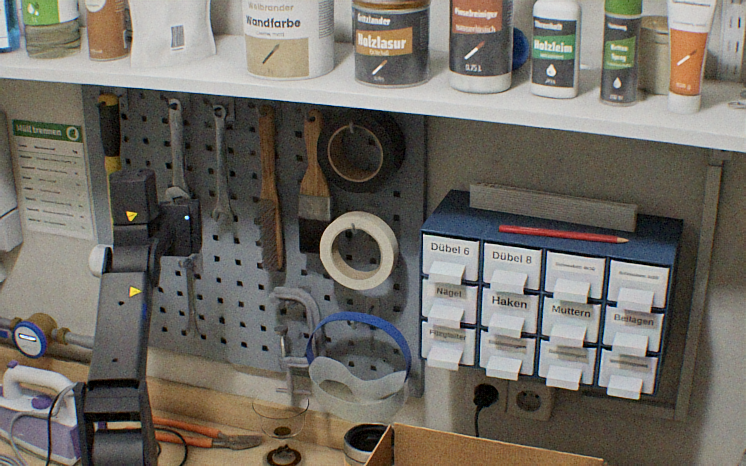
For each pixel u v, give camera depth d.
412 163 1.557
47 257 1.900
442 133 1.543
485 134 1.521
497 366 1.465
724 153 1.397
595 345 1.539
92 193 1.805
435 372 1.710
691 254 1.484
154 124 1.683
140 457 1.147
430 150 1.560
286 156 1.624
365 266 1.654
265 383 1.838
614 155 1.467
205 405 1.883
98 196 1.779
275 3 1.304
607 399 1.604
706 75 1.377
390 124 1.503
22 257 1.922
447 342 1.498
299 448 1.822
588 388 1.627
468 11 1.247
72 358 1.979
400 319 1.670
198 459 1.791
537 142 1.499
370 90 1.308
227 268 1.745
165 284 1.803
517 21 1.439
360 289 1.585
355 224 1.552
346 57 1.450
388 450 1.484
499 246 1.412
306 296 1.666
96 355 1.185
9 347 2.011
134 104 1.681
